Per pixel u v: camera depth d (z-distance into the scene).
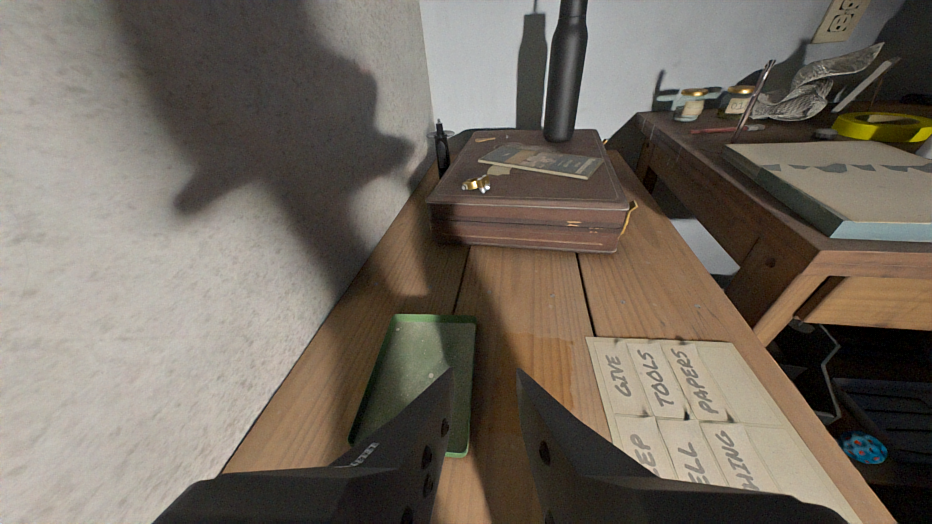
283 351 0.366
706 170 0.523
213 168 0.272
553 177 0.534
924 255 0.306
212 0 0.265
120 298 0.212
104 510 0.208
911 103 0.697
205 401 0.274
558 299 0.431
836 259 0.324
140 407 0.226
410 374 0.353
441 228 0.539
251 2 0.302
